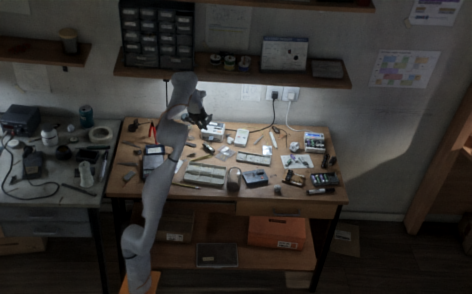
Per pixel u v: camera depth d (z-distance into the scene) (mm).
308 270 2592
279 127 2542
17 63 2304
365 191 2958
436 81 2444
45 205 2047
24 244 2673
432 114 2581
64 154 2223
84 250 2758
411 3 2169
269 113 2537
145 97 2446
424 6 2181
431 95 2499
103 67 2326
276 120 2570
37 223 2143
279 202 2166
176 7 1970
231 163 2294
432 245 3013
